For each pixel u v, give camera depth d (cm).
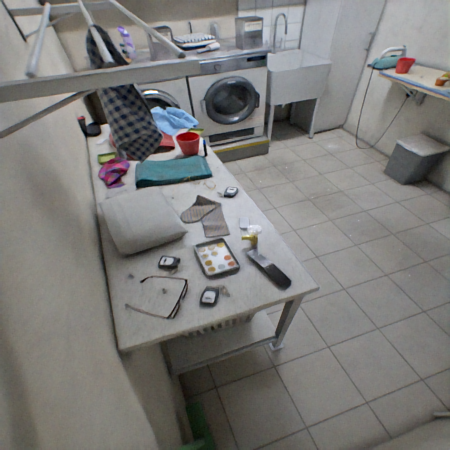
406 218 209.4
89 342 55.8
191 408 103.9
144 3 209.1
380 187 237.2
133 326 73.4
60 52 188.9
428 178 239.7
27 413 32.6
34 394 34.8
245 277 82.7
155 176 117.6
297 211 220.6
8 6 97.9
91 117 215.7
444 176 225.9
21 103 72.4
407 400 126.8
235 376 137.4
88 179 116.6
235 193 109.6
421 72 195.9
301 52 264.5
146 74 41.3
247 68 214.1
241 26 196.6
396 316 155.3
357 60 250.5
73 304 55.6
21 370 34.2
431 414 122.8
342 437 118.5
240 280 82.1
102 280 80.8
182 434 99.9
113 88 70.5
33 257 47.7
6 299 36.6
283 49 267.5
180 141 125.7
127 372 70.1
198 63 42.3
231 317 75.9
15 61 82.1
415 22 203.9
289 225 210.1
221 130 251.5
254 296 78.1
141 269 86.6
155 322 73.9
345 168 259.4
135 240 86.9
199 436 97.7
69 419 39.7
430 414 122.8
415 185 236.9
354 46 238.9
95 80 39.8
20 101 72.3
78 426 41.2
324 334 150.2
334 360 140.4
